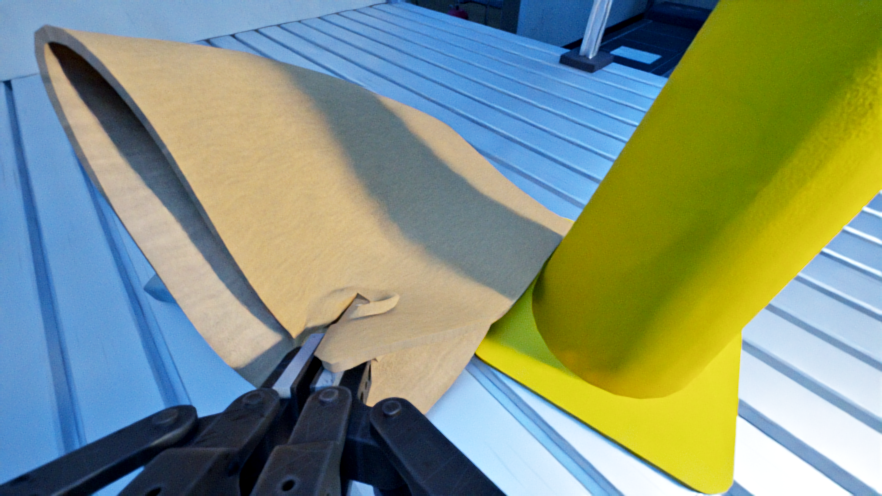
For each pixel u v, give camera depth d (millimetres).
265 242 118
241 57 125
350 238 149
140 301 222
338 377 103
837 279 225
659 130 104
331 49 524
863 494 150
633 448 152
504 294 160
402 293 144
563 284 162
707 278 108
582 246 146
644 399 166
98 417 163
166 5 497
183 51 108
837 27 66
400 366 147
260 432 80
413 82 440
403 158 186
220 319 118
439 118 373
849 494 145
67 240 243
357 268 146
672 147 100
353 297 136
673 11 2738
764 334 197
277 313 119
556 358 179
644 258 118
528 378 173
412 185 184
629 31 2637
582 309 151
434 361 152
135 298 221
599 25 444
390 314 126
